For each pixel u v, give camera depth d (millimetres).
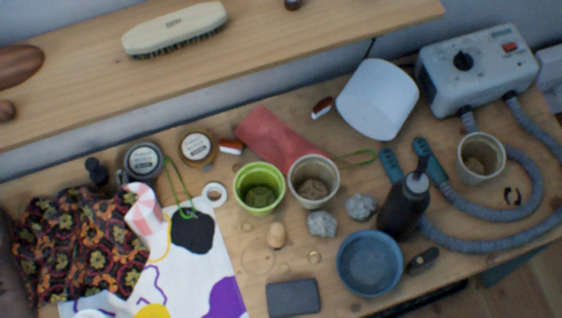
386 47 1355
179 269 1186
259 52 920
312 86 1344
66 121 876
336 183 1176
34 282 1167
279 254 1200
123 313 1152
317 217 1180
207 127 1306
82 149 1295
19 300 1118
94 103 887
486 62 1249
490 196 1247
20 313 1111
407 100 1214
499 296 1901
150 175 1237
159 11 950
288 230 1219
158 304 1160
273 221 1226
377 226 1204
